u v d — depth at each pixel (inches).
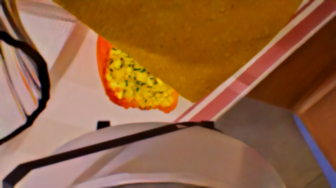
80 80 21.99
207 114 25.26
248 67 23.99
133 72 21.05
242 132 82.60
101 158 6.68
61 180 6.58
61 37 19.62
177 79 16.53
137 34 14.87
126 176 5.38
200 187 5.34
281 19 16.35
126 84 21.12
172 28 15.08
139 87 21.66
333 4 22.82
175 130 7.12
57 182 6.59
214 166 6.60
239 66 17.21
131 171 6.37
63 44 19.90
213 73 16.89
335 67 47.32
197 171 6.44
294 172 94.13
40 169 7.14
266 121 82.47
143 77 21.10
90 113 23.37
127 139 6.67
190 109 24.82
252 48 16.74
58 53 20.03
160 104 22.69
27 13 18.61
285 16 16.33
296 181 96.26
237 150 7.10
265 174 6.99
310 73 46.70
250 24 15.90
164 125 7.25
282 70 45.23
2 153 23.48
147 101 22.35
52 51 19.89
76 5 13.62
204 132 7.23
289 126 84.94
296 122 83.13
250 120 81.22
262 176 6.90
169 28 15.05
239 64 17.12
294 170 93.71
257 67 24.10
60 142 24.03
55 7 19.35
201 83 17.03
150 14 14.52
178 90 16.92
